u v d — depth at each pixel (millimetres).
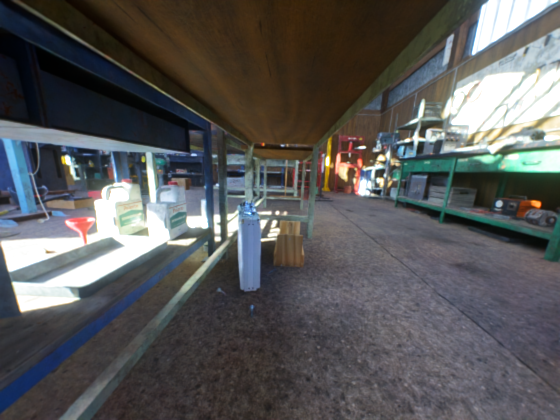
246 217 940
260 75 503
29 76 441
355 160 6492
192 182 6496
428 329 797
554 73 2074
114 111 665
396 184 5089
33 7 259
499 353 700
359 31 334
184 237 1088
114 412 490
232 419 486
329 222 2465
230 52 409
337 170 6257
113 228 1014
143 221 1183
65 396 520
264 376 590
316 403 526
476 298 1017
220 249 1046
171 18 322
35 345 414
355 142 6371
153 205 979
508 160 1861
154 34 362
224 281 1080
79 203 2695
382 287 1083
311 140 1492
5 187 3535
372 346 708
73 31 307
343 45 372
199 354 651
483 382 598
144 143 820
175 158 6283
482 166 2110
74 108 543
